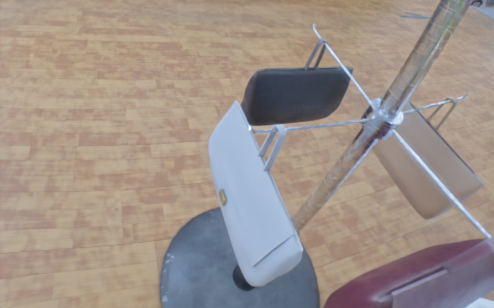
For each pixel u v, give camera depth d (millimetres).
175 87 1484
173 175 1067
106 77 1449
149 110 1324
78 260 749
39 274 697
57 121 1166
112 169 1039
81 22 1804
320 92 588
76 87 1351
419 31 2663
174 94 1441
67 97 1288
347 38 2255
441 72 2058
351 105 1579
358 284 280
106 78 1443
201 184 1054
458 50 2467
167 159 1124
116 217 887
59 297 664
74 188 941
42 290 669
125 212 909
